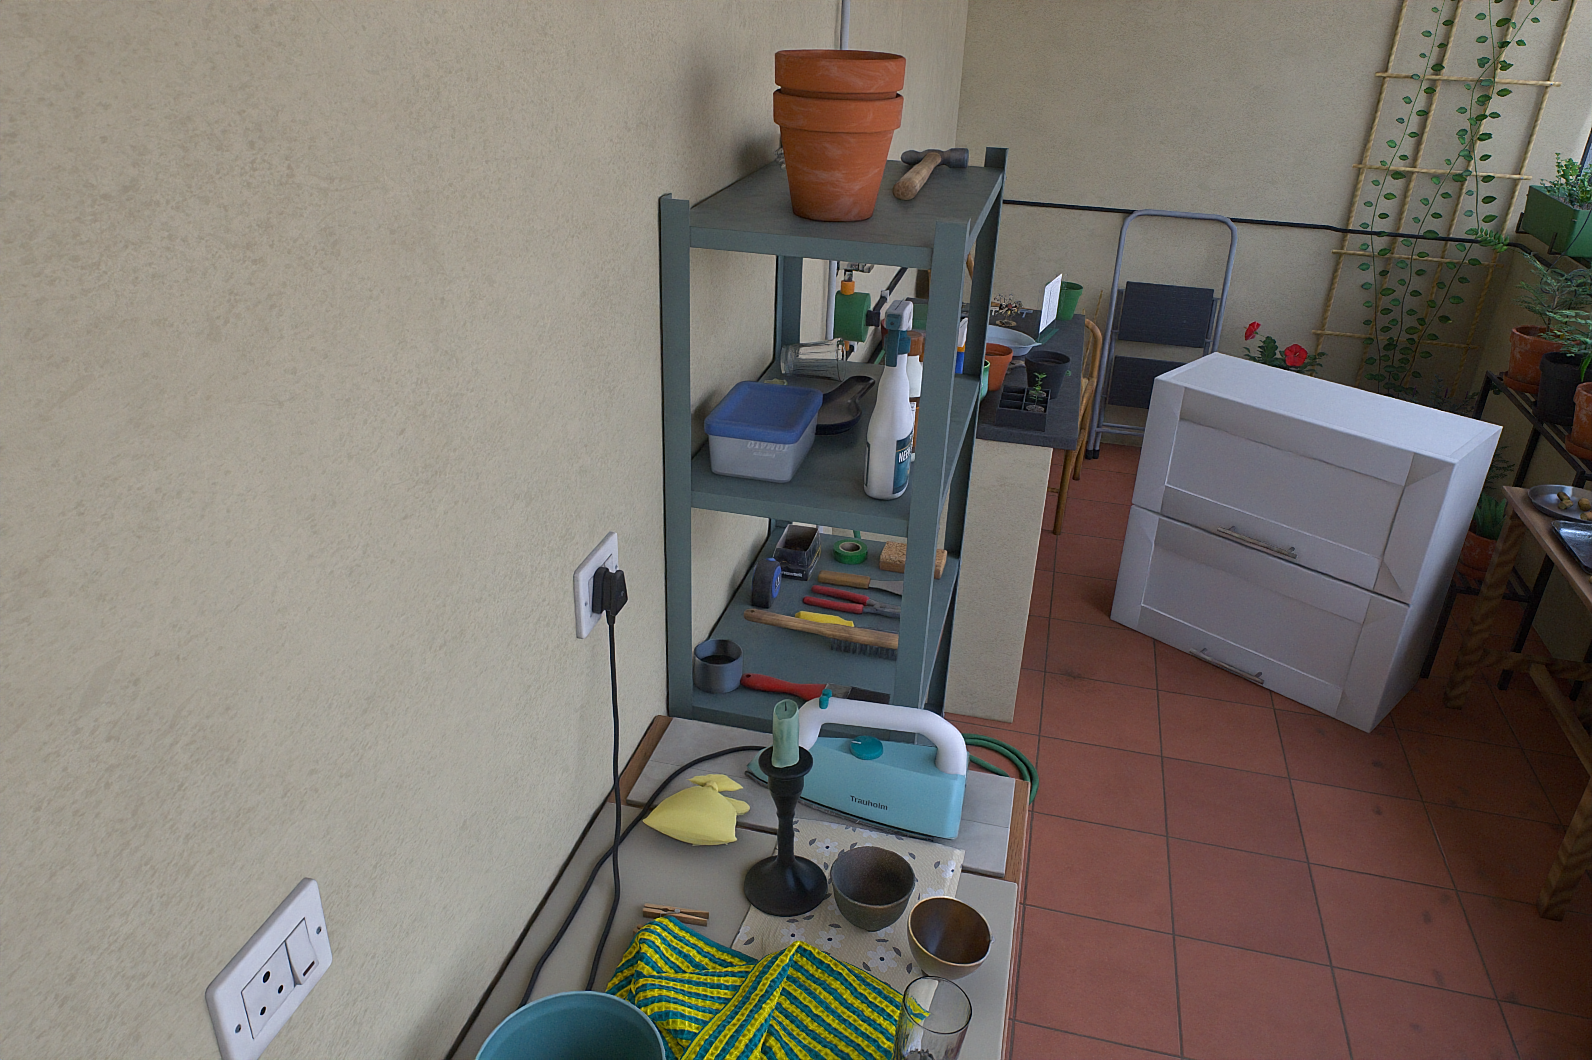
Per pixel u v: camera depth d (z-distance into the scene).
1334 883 2.466
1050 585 3.605
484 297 0.964
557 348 1.120
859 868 1.278
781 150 1.564
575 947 1.213
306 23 0.701
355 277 0.785
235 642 0.716
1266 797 2.715
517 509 1.083
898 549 2.035
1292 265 4.236
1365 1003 2.181
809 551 1.974
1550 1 3.707
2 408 0.533
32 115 0.527
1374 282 4.193
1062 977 2.212
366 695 0.871
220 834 0.728
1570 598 3.269
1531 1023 2.152
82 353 0.573
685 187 1.420
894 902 1.201
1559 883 2.350
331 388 0.776
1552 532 2.632
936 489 1.402
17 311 0.534
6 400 0.535
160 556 0.644
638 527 1.426
